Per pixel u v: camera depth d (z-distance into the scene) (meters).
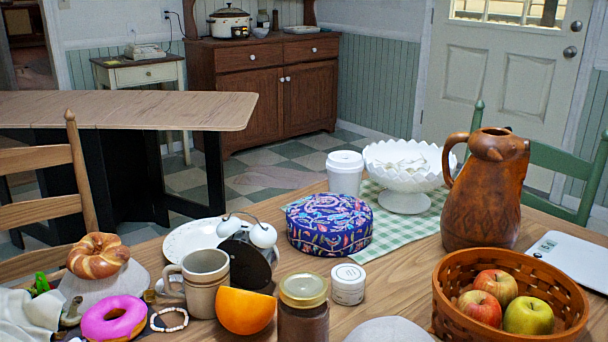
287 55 3.518
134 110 1.996
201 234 1.045
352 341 0.699
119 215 2.355
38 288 0.770
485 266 0.867
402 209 1.146
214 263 0.835
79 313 0.785
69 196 1.243
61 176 1.907
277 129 3.693
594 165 1.119
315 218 0.978
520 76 2.875
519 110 2.935
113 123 1.823
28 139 1.915
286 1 3.867
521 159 0.885
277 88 3.562
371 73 3.821
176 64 3.102
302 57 3.616
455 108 3.293
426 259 0.972
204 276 0.755
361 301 0.846
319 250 0.967
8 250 2.339
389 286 0.887
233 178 3.197
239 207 2.804
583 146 2.686
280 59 3.488
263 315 0.726
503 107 3.014
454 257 0.839
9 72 4.900
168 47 3.375
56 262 1.264
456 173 3.312
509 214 0.891
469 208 0.901
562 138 2.769
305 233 0.965
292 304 0.655
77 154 1.223
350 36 3.898
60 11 2.853
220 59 3.168
